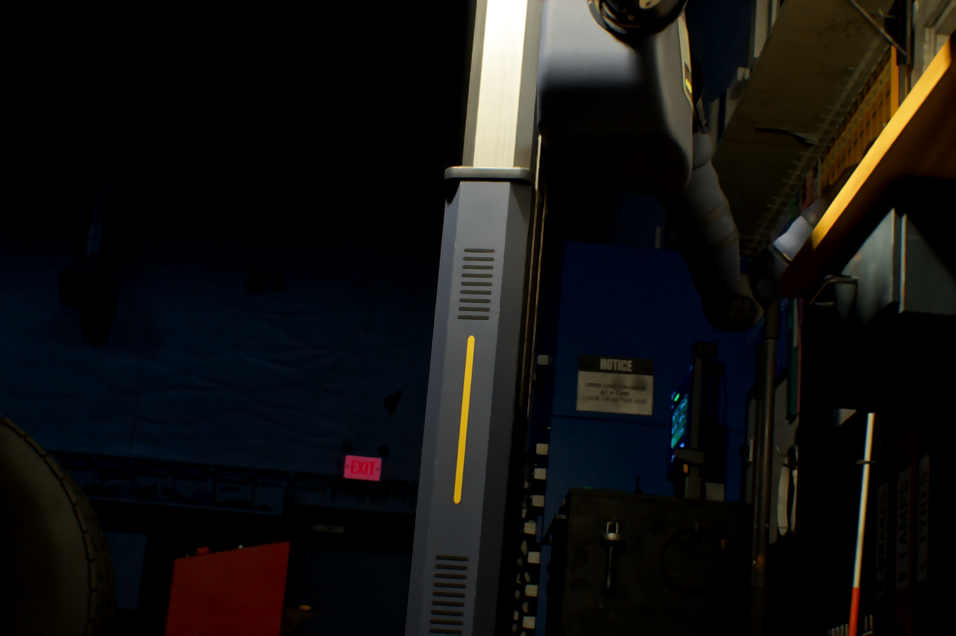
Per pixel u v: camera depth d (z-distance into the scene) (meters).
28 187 14.100
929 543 2.053
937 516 2.059
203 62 14.440
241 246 14.046
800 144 5.564
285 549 5.866
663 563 5.277
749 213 6.243
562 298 6.454
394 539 13.504
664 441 6.330
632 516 5.310
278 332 13.860
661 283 6.482
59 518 2.866
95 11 13.414
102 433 13.619
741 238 6.507
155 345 13.815
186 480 13.364
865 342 2.141
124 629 13.062
